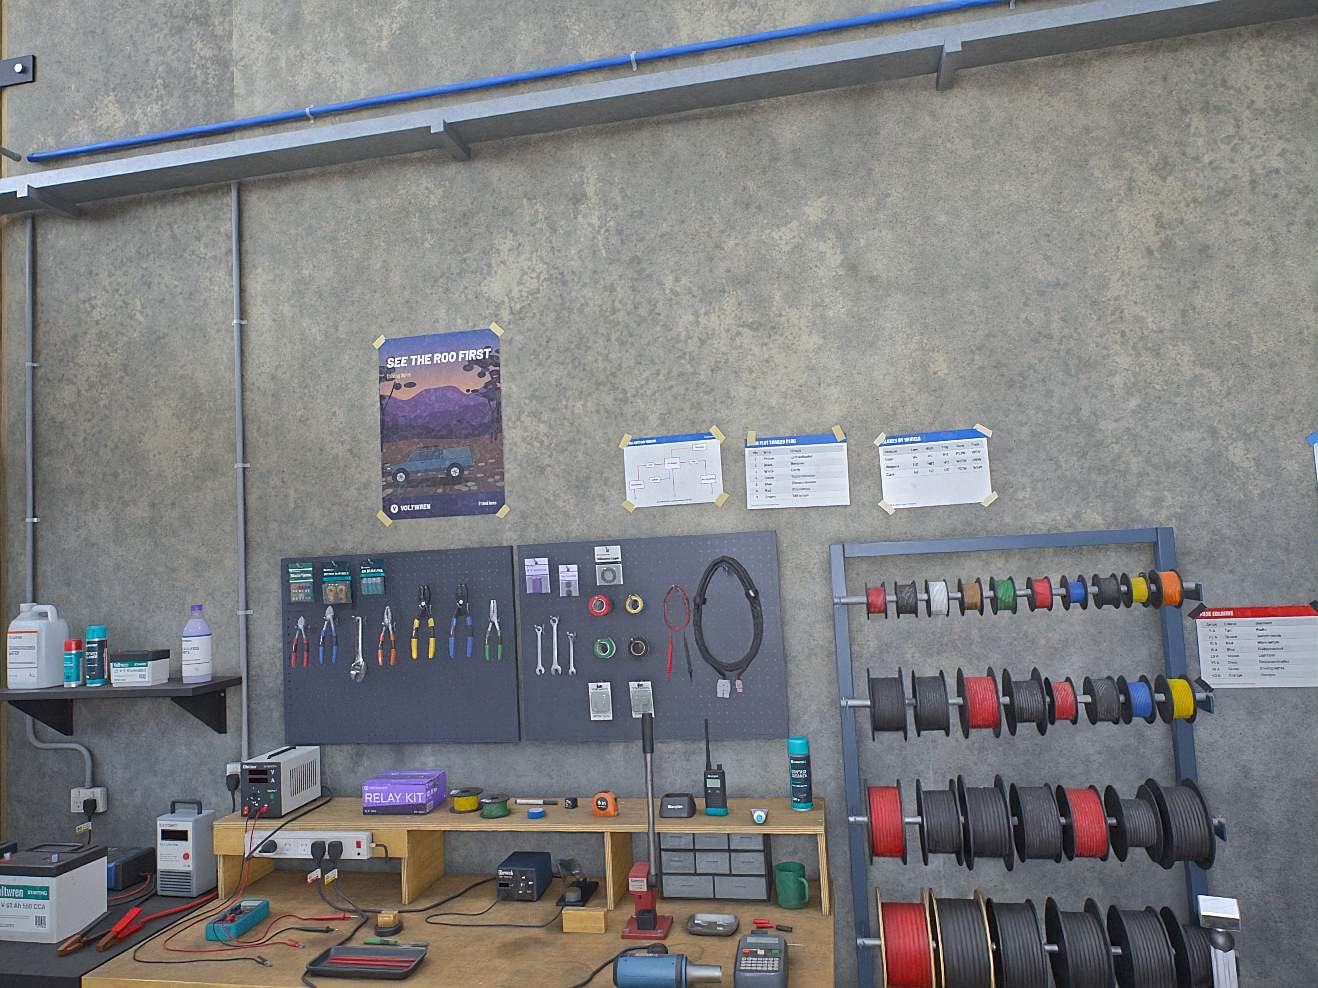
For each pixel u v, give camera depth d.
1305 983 2.269
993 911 2.200
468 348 2.839
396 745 2.805
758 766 2.577
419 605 2.715
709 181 2.716
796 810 2.416
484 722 2.729
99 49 3.201
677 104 2.672
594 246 2.777
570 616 2.695
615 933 2.234
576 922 2.253
